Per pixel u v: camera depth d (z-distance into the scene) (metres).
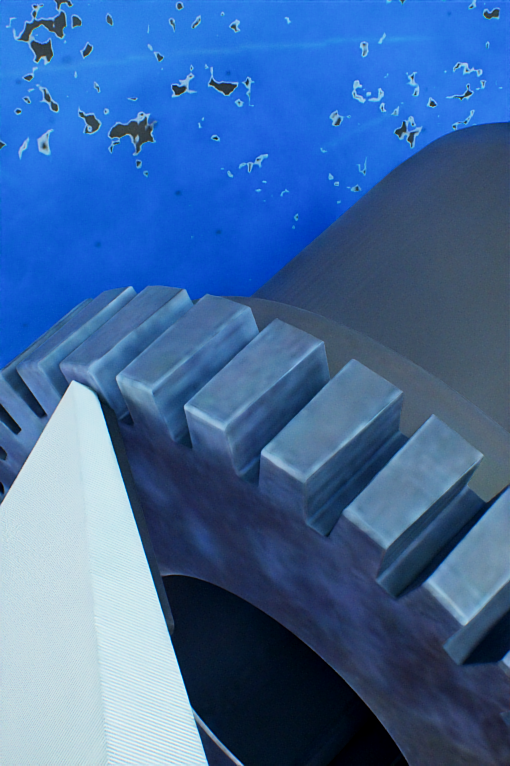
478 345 0.155
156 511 0.156
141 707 0.108
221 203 0.195
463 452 0.138
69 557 0.127
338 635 0.148
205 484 0.147
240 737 0.182
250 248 0.199
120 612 0.118
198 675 0.181
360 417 0.139
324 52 0.196
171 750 0.106
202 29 0.189
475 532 0.136
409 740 0.151
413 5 0.199
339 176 0.201
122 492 0.135
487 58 0.206
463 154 0.174
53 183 0.186
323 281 0.165
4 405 0.164
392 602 0.138
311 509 0.139
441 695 0.142
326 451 0.137
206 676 0.181
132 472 0.155
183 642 0.180
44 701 0.117
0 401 0.164
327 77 0.197
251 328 0.149
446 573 0.134
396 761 0.181
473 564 0.135
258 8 0.191
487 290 0.159
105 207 0.189
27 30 0.180
